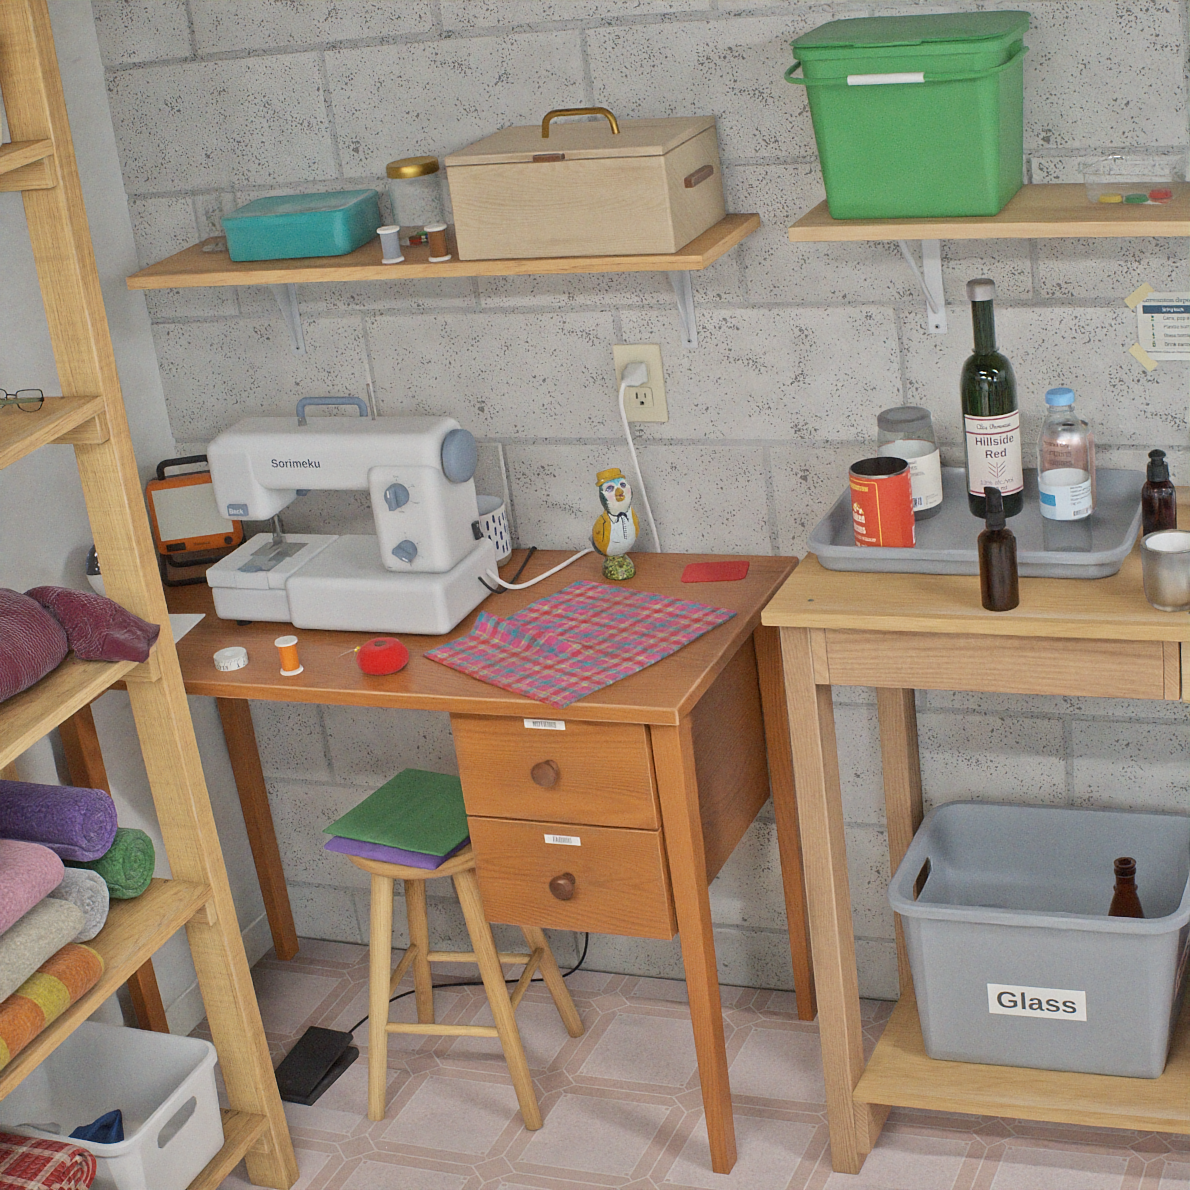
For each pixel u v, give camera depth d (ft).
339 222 9.527
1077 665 8.097
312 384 10.576
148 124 10.330
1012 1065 9.303
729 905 10.895
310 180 10.122
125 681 9.564
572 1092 10.375
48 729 8.151
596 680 8.841
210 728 11.449
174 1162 9.076
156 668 8.831
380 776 11.406
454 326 10.156
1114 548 8.212
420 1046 10.914
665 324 9.745
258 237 9.668
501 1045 10.837
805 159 9.198
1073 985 8.967
